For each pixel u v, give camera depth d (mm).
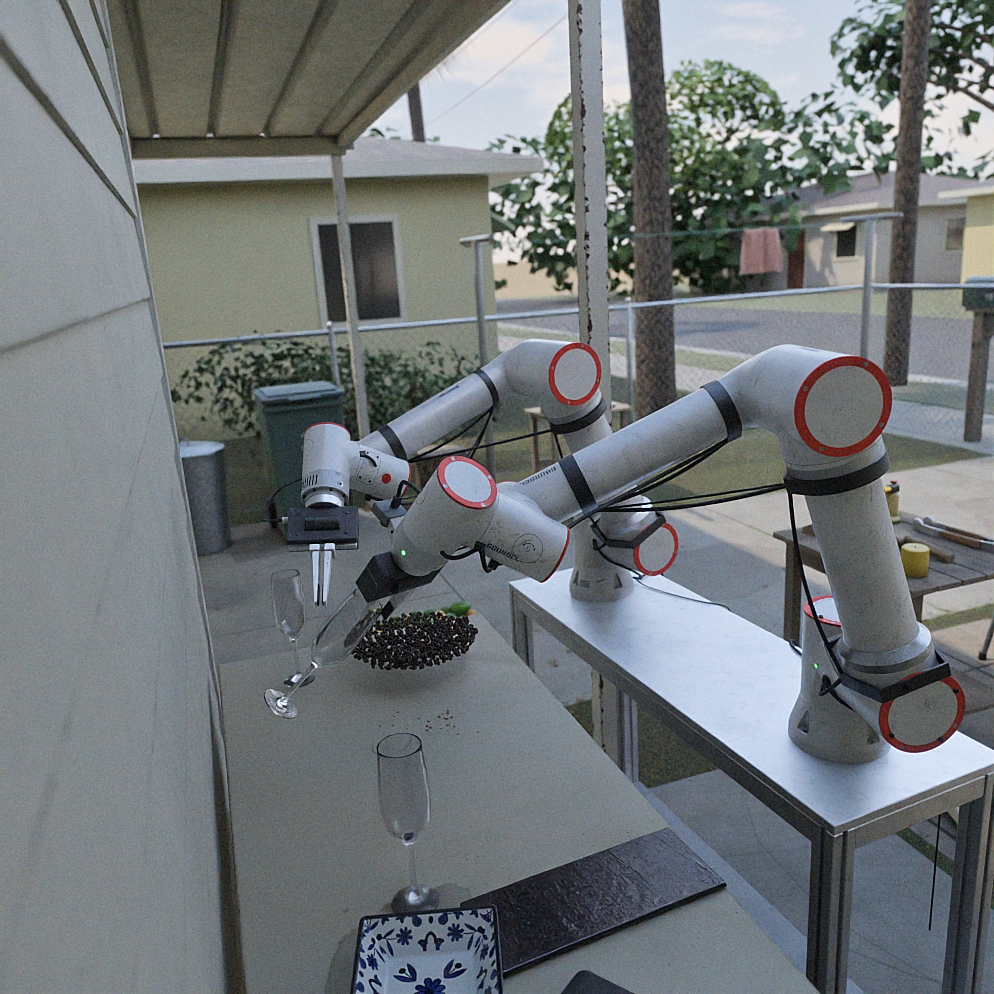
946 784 1190
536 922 970
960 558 2492
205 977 754
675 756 2684
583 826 1145
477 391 1655
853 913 2010
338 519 1356
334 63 3439
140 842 495
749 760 1267
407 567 1084
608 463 1121
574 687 3156
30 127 532
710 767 2615
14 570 315
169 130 4577
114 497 628
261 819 1204
